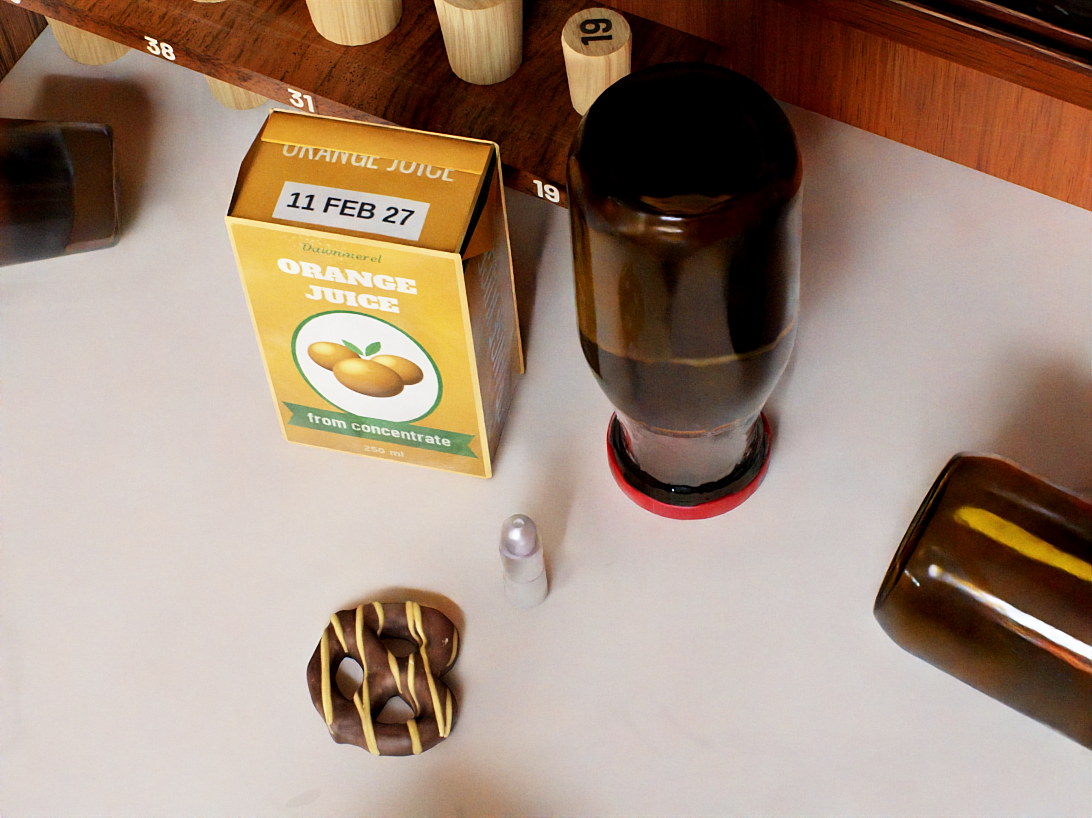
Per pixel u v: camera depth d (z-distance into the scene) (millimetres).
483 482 687
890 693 643
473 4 651
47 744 648
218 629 665
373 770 639
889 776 630
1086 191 722
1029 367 699
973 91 711
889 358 703
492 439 680
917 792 627
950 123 728
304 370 660
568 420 697
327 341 645
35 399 711
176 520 685
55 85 780
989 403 693
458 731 644
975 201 734
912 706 641
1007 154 726
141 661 660
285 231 608
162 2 702
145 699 654
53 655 663
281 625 665
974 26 708
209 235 742
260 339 653
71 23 711
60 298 731
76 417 707
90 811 636
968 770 630
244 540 680
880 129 746
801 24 725
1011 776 628
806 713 641
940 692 643
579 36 649
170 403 708
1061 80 700
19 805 638
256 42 691
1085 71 699
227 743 645
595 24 651
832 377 701
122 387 712
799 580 664
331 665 650
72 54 763
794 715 641
